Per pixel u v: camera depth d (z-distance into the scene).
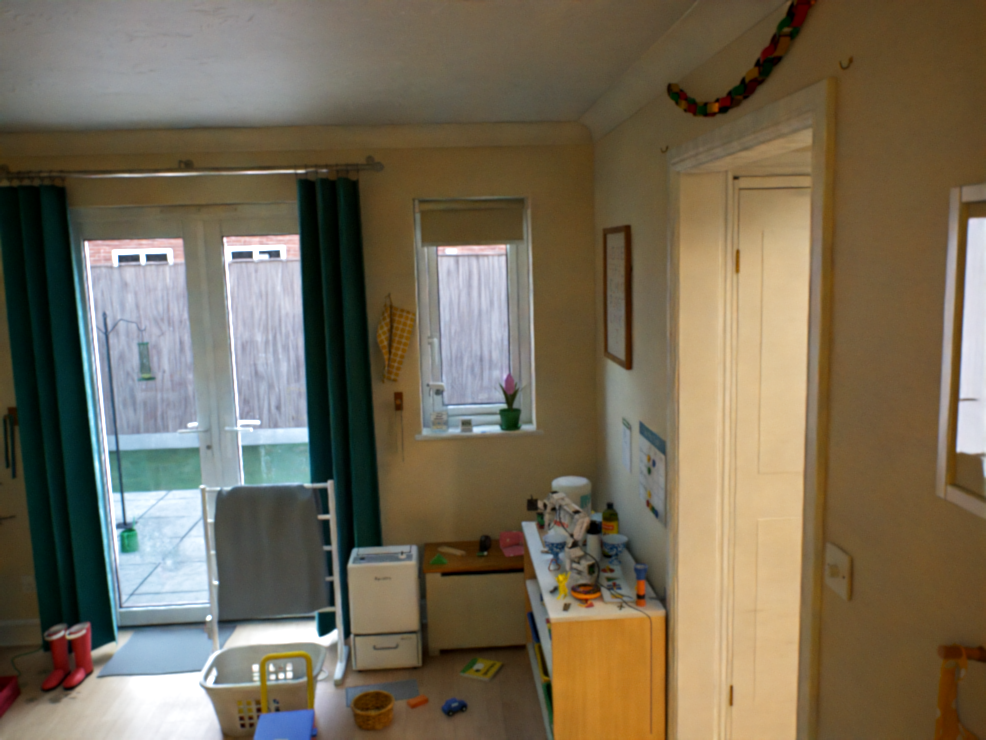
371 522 3.808
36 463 3.631
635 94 2.848
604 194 3.547
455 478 3.930
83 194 3.630
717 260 2.472
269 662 3.301
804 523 1.619
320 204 3.503
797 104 1.574
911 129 1.227
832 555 1.518
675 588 2.618
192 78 2.581
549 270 3.821
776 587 2.798
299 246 3.577
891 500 1.323
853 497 1.449
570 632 2.656
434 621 3.645
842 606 1.504
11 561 3.839
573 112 3.424
